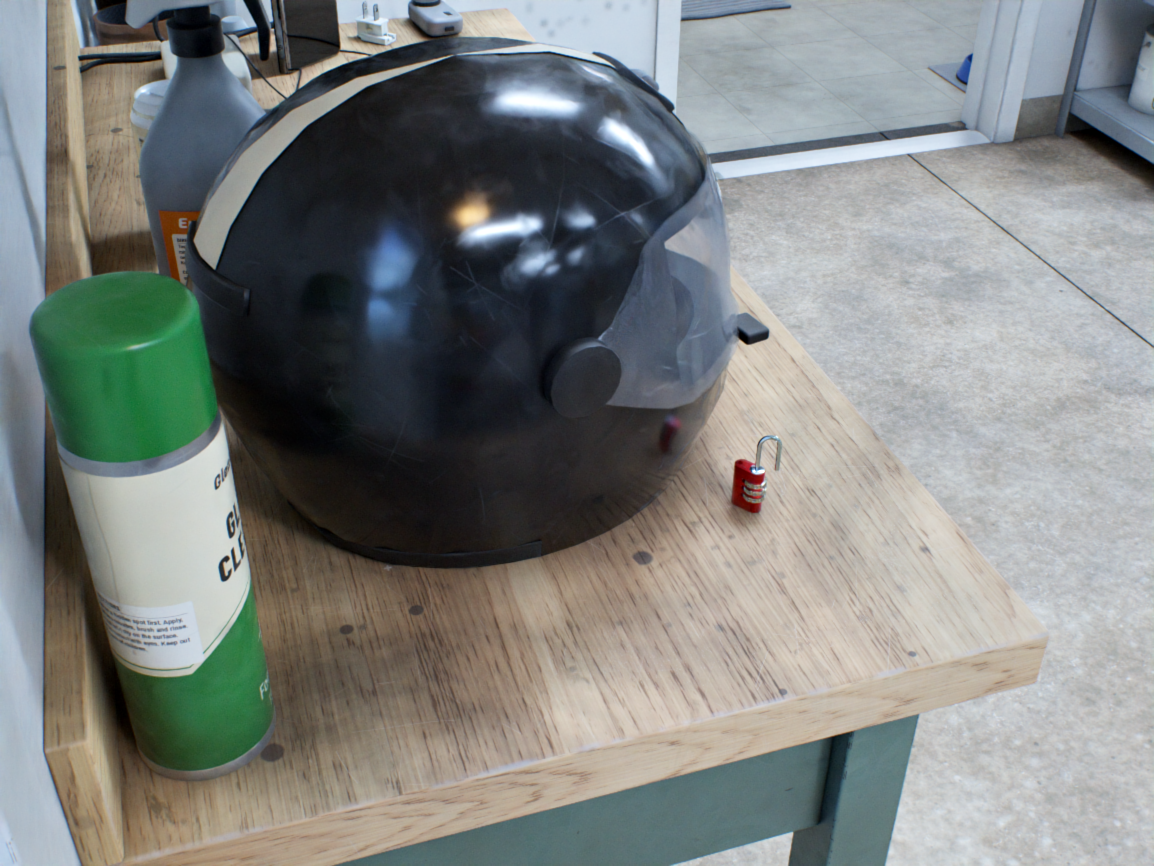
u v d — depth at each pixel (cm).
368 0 278.5
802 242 302.4
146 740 62.2
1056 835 169.6
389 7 280.7
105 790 57.1
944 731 183.6
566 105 66.7
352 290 62.8
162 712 60.4
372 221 62.6
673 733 66.2
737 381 91.5
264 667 63.5
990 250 299.8
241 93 86.0
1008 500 225.7
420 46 70.6
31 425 68.0
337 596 73.5
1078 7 334.7
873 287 285.6
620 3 296.2
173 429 52.4
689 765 68.1
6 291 67.8
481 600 73.3
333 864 63.8
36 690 55.4
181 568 55.9
